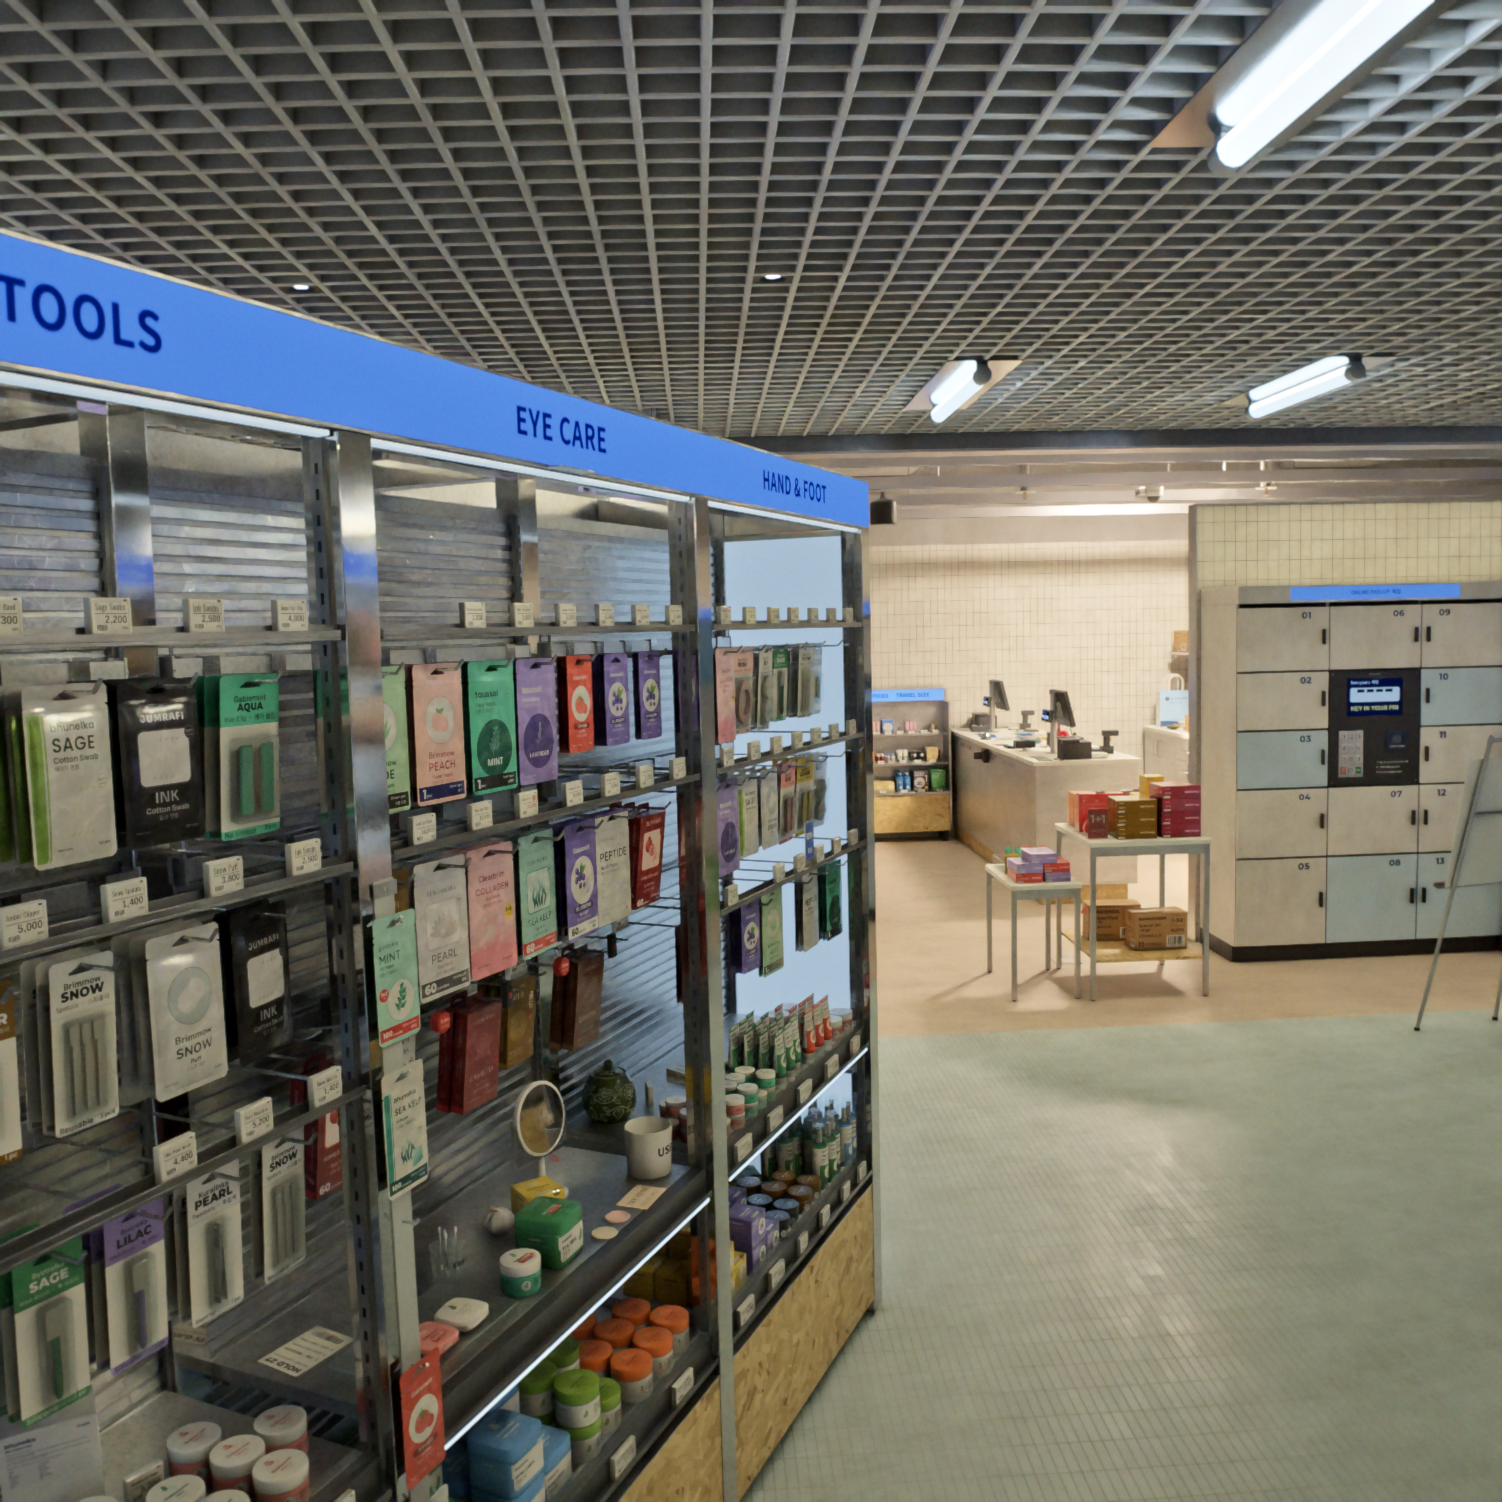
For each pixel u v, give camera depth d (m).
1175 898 8.273
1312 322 3.239
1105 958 6.081
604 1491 2.076
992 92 1.784
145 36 1.554
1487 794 5.231
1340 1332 3.173
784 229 2.440
